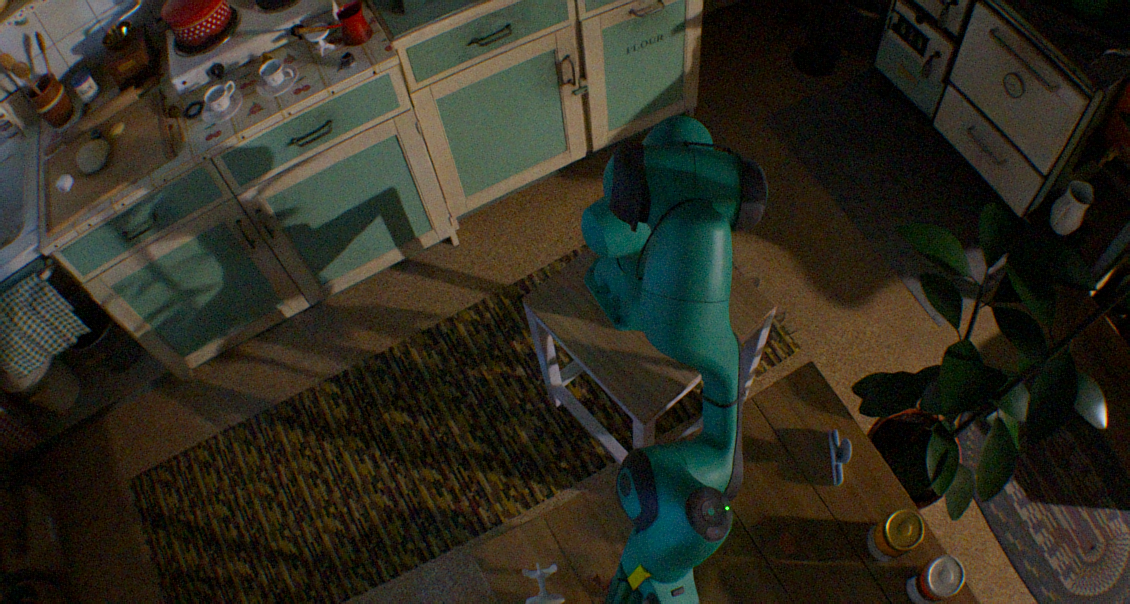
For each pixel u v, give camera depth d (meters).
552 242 2.443
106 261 1.698
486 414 2.156
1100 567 1.708
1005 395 1.317
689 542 0.892
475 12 1.796
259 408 2.215
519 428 2.127
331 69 1.712
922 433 1.778
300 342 2.325
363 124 1.847
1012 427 1.495
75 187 1.590
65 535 2.005
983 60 2.005
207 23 1.660
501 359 2.242
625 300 1.532
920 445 1.522
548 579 1.199
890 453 1.757
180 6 1.624
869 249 2.341
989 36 1.930
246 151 1.709
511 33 1.886
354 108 1.791
